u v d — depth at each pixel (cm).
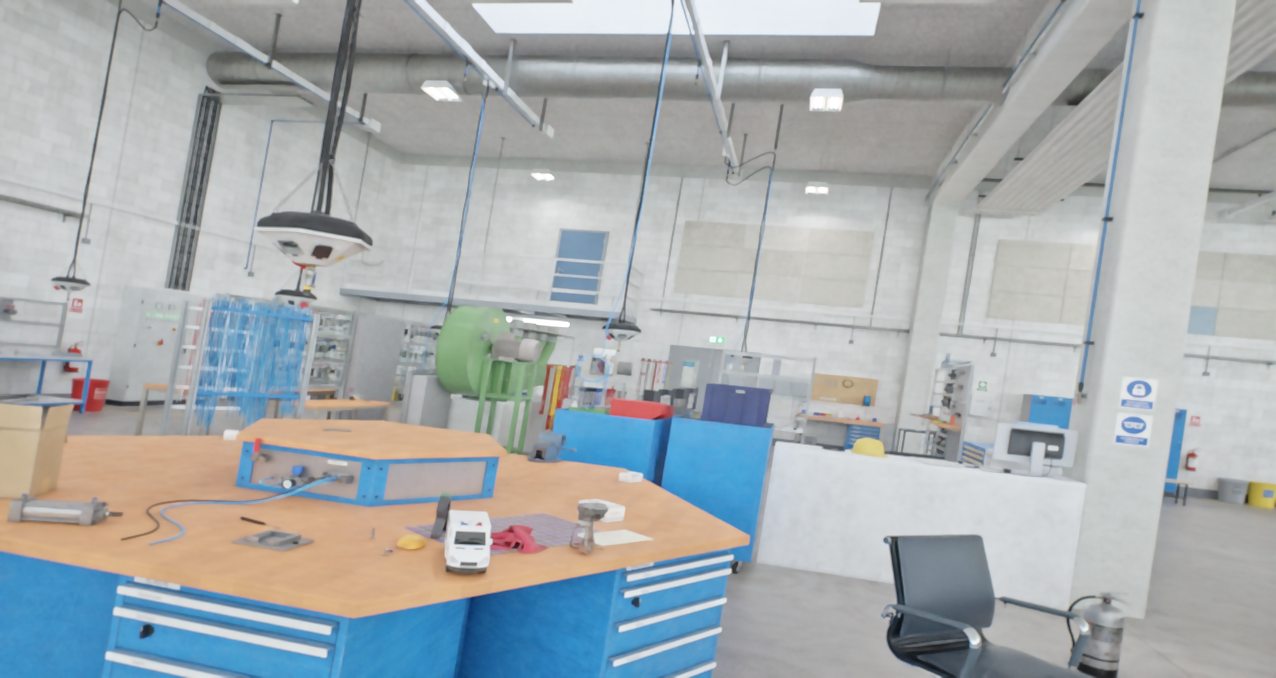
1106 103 826.6
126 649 171.5
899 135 1215.5
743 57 980.3
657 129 1310.9
